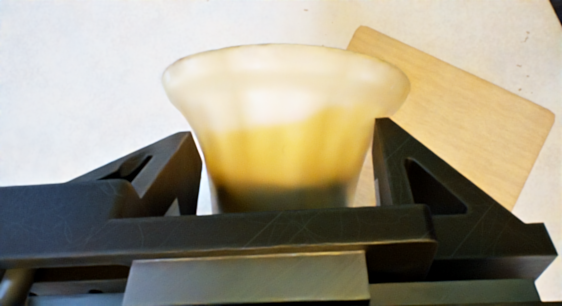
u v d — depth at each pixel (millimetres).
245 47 106
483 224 95
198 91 119
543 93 291
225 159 122
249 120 115
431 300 69
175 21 315
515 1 298
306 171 117
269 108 112
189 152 124
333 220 72
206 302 67
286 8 310
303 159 116
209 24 313
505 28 296
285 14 309
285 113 113
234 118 116
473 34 298
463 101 289
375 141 124
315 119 114
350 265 69
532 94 291
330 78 109
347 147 122
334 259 70
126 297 69
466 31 298
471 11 299
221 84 113
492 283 70
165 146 115
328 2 308
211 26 313
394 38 297
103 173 101
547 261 91
